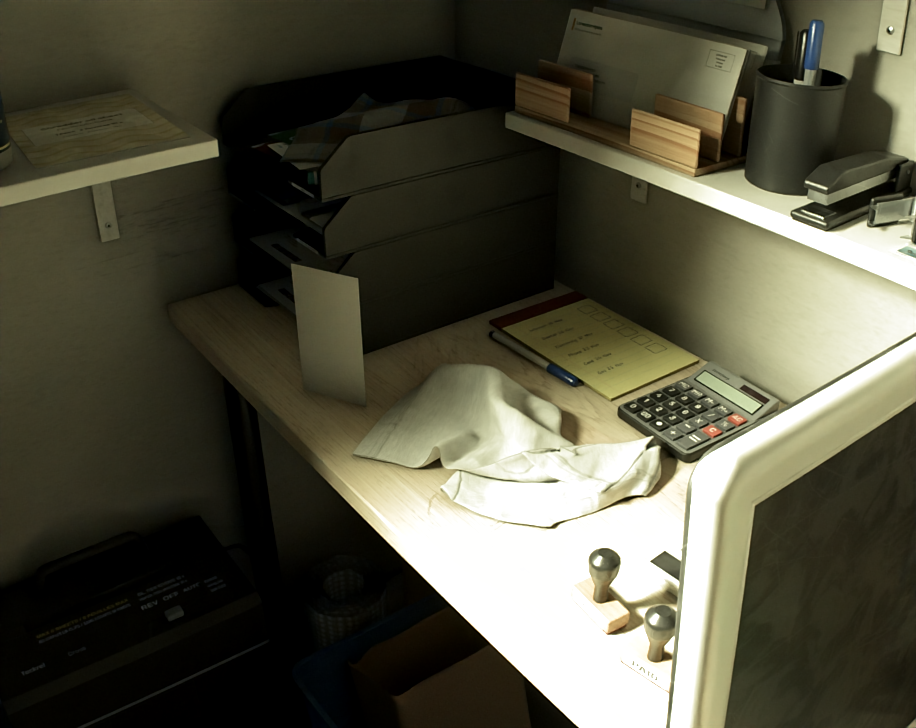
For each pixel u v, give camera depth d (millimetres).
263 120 1164
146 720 1181
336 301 946
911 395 343
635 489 862
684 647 316
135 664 1126
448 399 991
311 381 1015
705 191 840
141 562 1260
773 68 835
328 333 971
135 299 1184
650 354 1086
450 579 773
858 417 320
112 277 1152
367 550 1638
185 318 1168
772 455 293
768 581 325
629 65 952
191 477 1348
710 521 289
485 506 850
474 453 906
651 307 1161
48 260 1093
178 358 1257
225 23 1108
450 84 1283
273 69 1171
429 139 1024
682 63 901
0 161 813
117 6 1021
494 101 1216
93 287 1142
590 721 652
